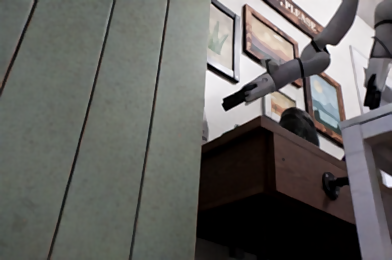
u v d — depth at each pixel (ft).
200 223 3.409
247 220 3.231
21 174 1.378
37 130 1.474
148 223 1.635
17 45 1.563
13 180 1.354
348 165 2.072
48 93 1.560
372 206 1.893
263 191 2.667
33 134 1.459
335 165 3.327
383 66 4.233
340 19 3.945
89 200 1.506
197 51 2.284
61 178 1.464
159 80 1.991
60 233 1.392
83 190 1.505
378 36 4.313
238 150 3.044
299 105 5.941
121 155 1.674
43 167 1.437
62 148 1.511
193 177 1.895
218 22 5.413
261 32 6.085
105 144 1.643
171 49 2.141
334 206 3.049
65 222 1.417
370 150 2.102
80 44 1.752
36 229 1.343
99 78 1.752
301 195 2.823
